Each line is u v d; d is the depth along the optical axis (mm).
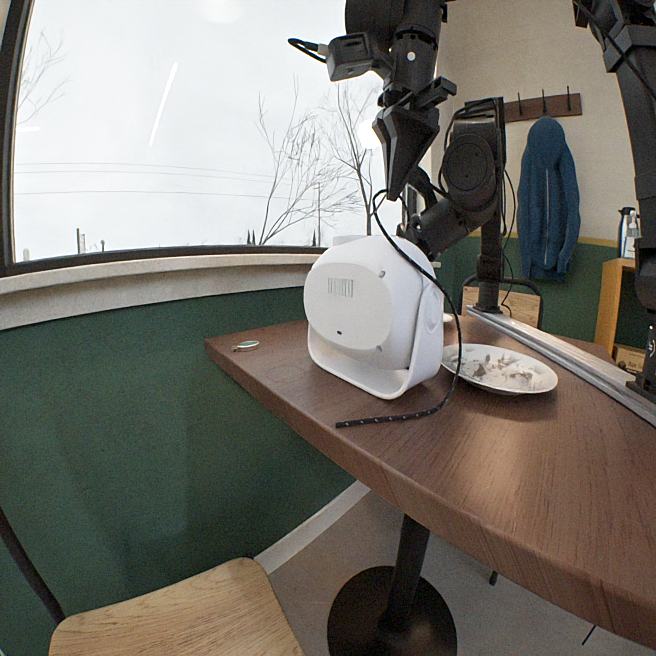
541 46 892
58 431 386
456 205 294
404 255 243
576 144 895
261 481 757
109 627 253
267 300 692
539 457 164
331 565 854
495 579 684
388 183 284
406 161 272
